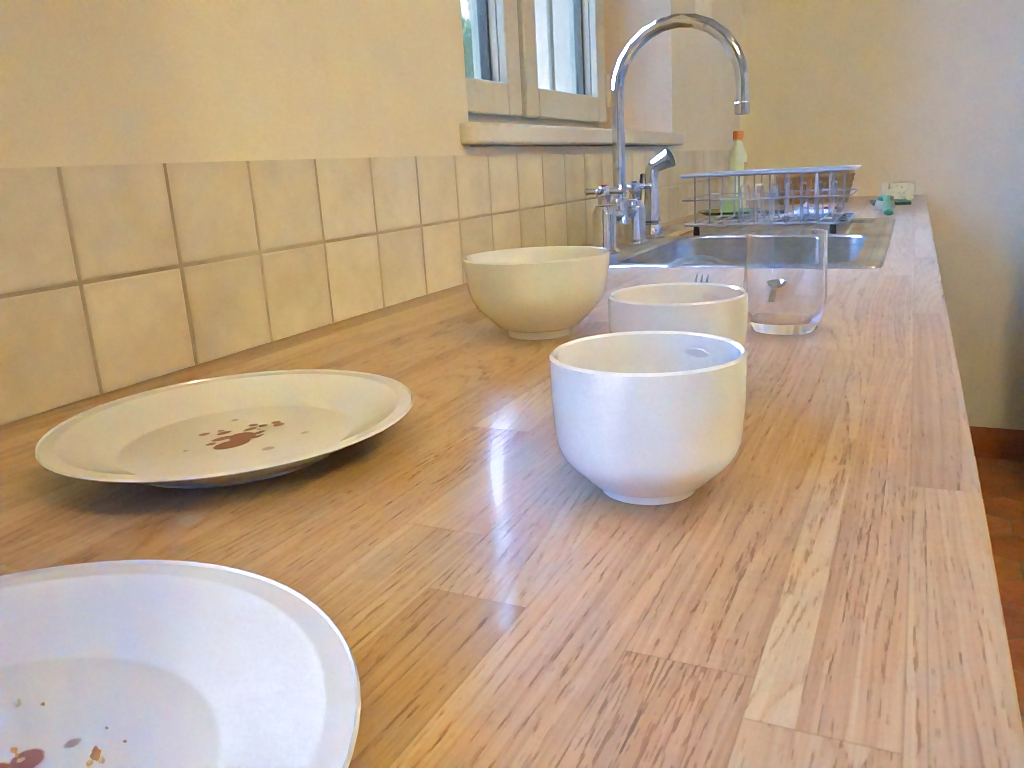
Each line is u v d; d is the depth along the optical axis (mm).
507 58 1591
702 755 216
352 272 929
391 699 247
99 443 474
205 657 255
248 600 269
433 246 1082
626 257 1351
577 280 711
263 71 783
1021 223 2583
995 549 2167
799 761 211
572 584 309
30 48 574
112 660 262
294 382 571
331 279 896
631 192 1523
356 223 929
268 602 265
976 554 312
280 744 205
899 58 2612
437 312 932
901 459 413
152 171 675
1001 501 2455
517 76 1634
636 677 251
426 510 385
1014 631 1796
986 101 2538
